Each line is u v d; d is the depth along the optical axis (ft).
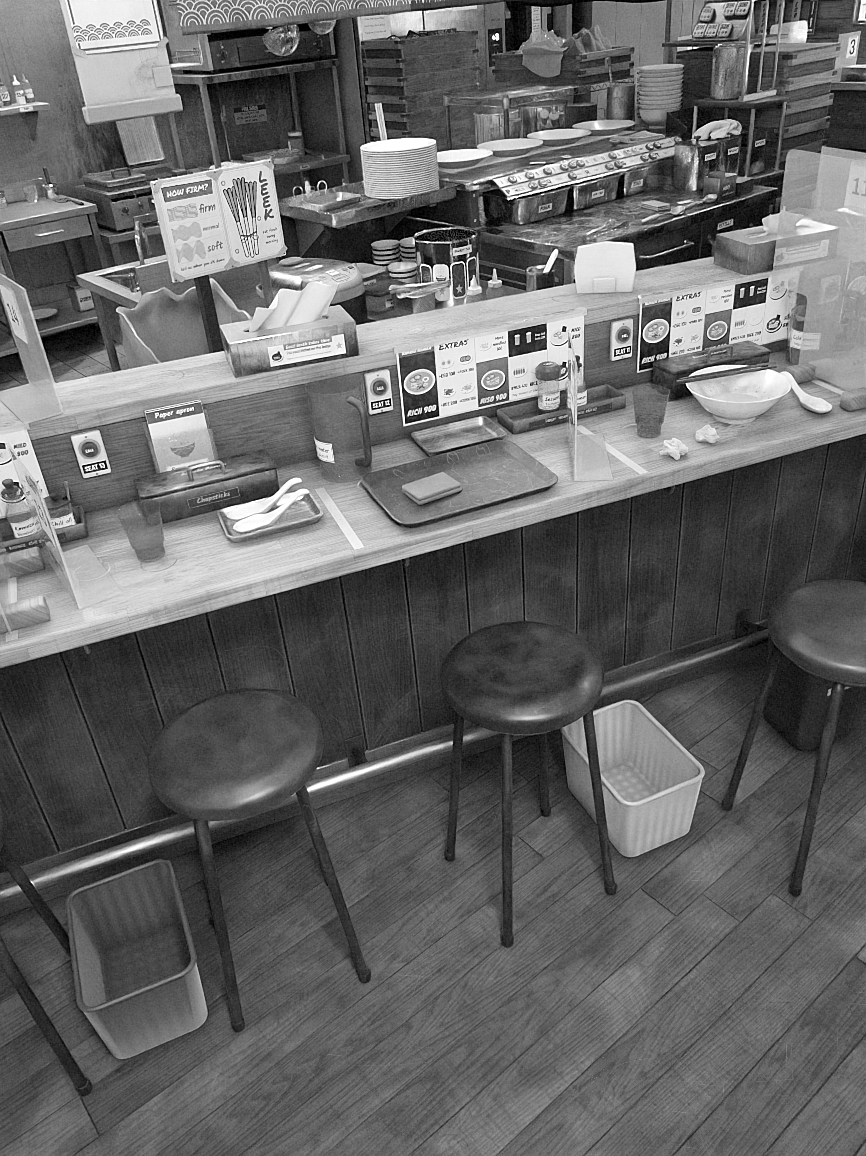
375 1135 5.406
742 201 12.104
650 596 7.880
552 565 7.296
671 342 6.909
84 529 5.557
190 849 7.297
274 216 8.928
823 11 21.832
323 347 5.926
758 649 8.767
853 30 21.491
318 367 5.971
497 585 7.183
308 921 6.684
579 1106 5.460
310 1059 5.819
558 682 5.600
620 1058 5.683
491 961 6.306
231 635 6.489
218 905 5.507
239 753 5.285
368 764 6.930
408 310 10.513
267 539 5.411
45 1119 5.622
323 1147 5.370
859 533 8.514
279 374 5.896
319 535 5.406
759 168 13.373
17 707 6.132
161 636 6.283
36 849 6.746
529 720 5.415
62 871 6.293
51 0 17.076
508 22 21.348
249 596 5.082
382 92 18.403
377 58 18.158
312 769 5.283
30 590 5.122
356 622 6.844
